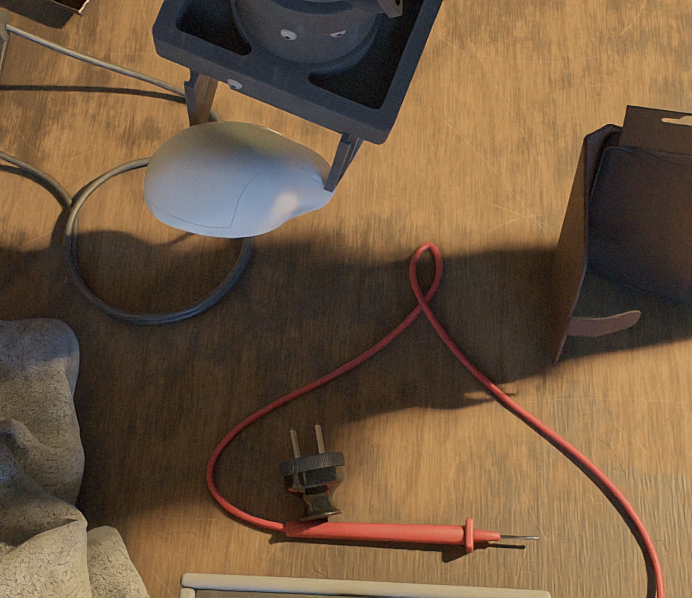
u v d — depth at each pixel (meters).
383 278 0.602
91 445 0.573
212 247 0.618
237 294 0.604
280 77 0.415
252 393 0.579
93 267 0.618
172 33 0.413
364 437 0.564
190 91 0.451
